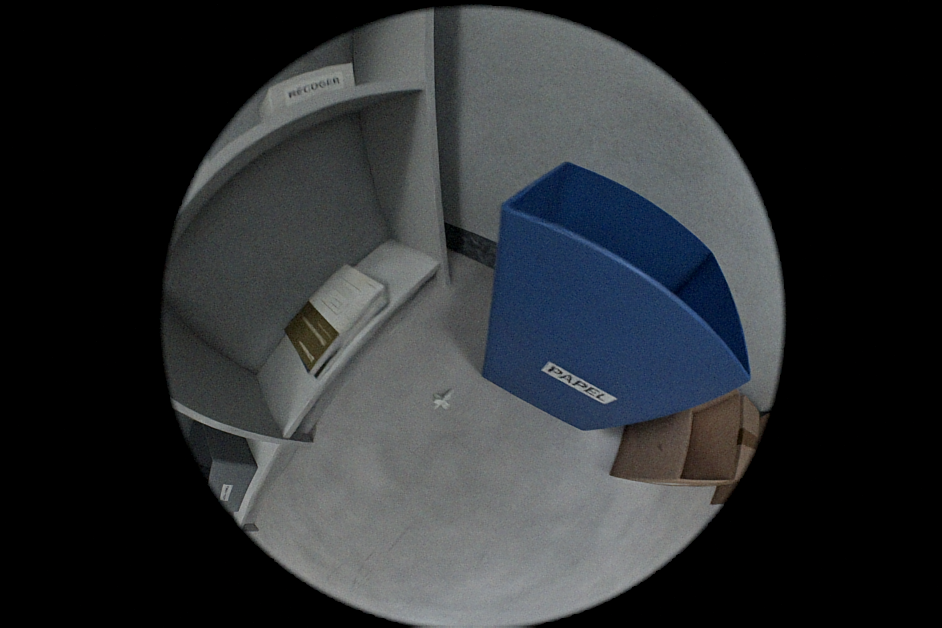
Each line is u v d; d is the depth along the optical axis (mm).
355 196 352
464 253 604
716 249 148
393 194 368
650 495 221
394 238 502
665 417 225
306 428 311
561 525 232
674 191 160
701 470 154
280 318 319
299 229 278
